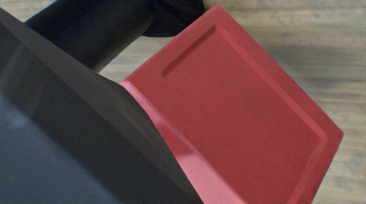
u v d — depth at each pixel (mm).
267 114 152
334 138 162
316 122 161
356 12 321
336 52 337
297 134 155
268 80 160
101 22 336
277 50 357
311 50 345
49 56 51
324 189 384
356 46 329
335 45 336
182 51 145
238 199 129
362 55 330
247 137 143
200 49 151
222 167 130
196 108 138
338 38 333
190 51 148
